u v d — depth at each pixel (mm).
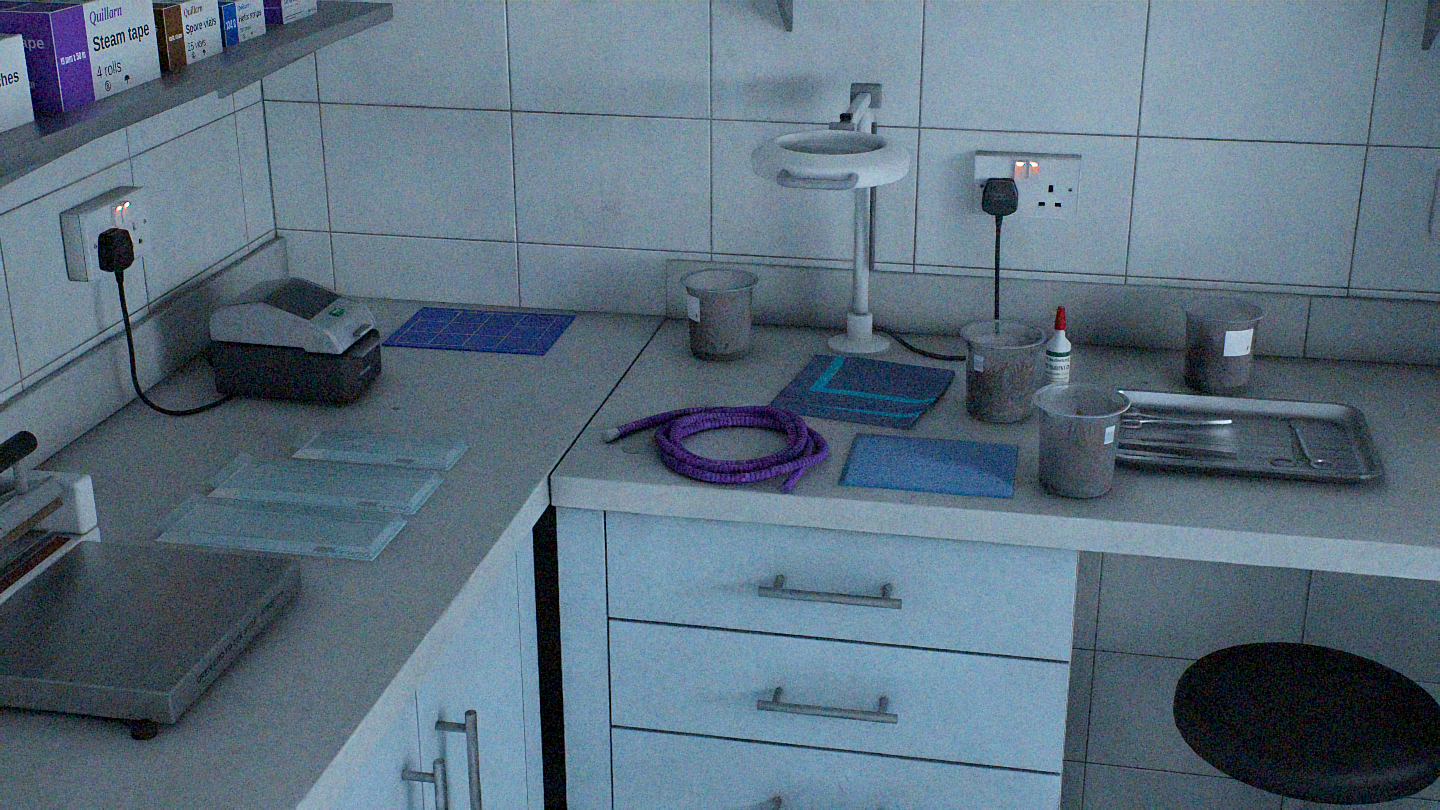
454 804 1893
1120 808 2795
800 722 2155
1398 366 2436
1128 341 2507
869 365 2421
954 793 2147
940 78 2447
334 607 1770
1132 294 2482
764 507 2040
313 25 2314
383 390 2349
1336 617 2611
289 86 2641
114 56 1873
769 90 2500
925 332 2562
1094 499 2017
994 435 2199
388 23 2576
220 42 2114
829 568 2073
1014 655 2066
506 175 2623
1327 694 2271
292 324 2260
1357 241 2414
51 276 2140
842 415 2256
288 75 2636
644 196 2592
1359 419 2195
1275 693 2274
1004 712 2095
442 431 2212
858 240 2451
